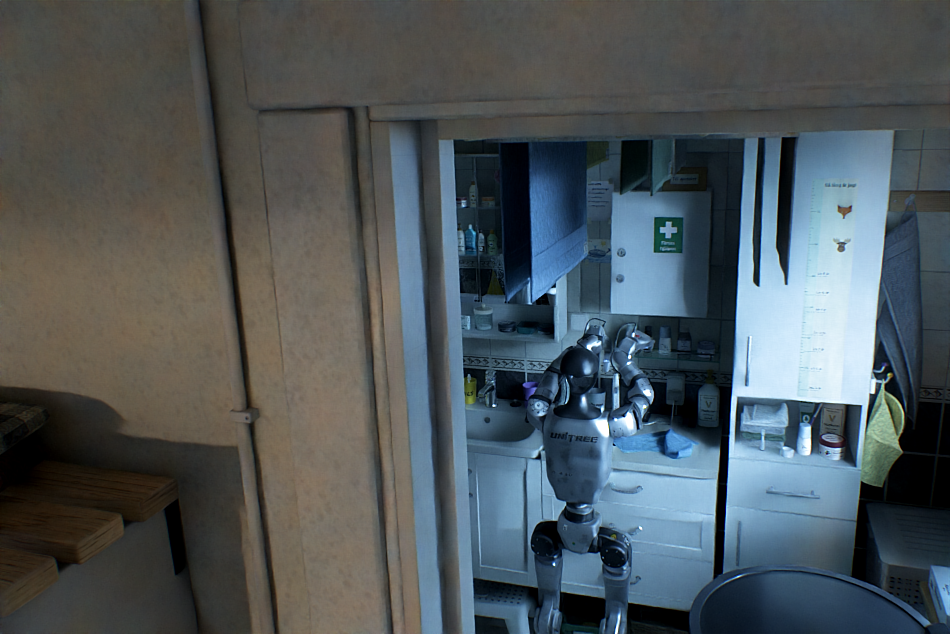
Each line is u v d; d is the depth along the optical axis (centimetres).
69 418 54.8
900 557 251.2
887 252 259.5
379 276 44.2
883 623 151.2
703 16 34.5
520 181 146.6
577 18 36.1
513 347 318.0
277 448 49.8
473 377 327.1
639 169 140.2
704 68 35.0
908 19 32.2
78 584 45.3
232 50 43.6
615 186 288.9
